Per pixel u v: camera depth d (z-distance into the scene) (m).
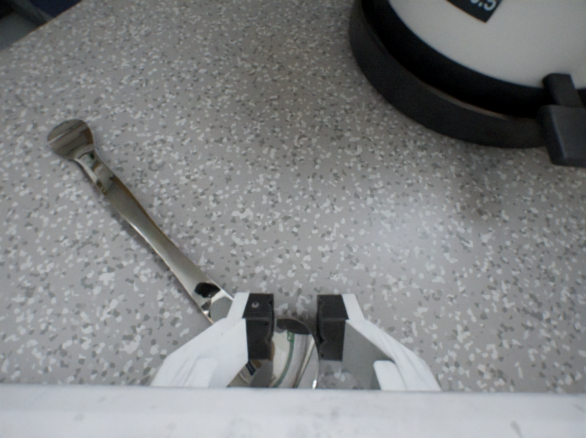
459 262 0.123
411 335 0.112
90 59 0.161
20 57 0.160
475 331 0.113
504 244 0.127
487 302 0.117
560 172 0.143
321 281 0.118
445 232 0.128
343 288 0.118
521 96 0.125
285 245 0.124
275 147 0.143
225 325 0.077
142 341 0.107
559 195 0.138
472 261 0.124
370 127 0.150
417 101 0.140
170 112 0.149
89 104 0.149
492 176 0.141
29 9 1.297
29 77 0.154
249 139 0.144
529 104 0.129
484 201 0.135
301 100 0.155
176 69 0.160
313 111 0.152
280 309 0.114
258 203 0.131
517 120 0.126
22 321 0.109
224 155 0.140
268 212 0.129
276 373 0.094
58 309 0.111
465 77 0.127
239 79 0.159
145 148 0.140
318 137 0.146
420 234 0.128
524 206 0.135
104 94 0.152
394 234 0.127
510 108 0.133
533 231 0.130
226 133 0.145
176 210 0.128
